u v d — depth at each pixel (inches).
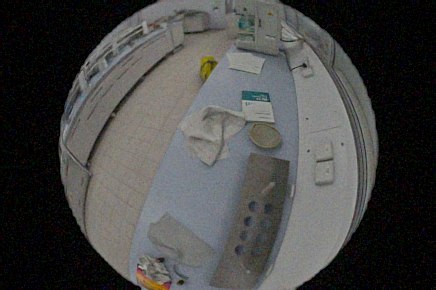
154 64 108.00
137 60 76.89
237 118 26.35
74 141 44.13
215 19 142.23
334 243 9.02
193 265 15.12
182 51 118.74
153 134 70.22
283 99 29.28
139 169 61.39
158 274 13.07
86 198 52.37
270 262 14.84
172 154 24.19
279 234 17.07
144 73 100.99
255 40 36.81
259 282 12.86
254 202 19.84
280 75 34.08
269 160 21.00
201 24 134.84
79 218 35.70
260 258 14.27
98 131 66.12
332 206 13.46
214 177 22.00
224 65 36.69
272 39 33.96
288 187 20.42
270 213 18.83
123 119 78.04
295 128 25.47
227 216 19.13
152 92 87.47
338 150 16.67
